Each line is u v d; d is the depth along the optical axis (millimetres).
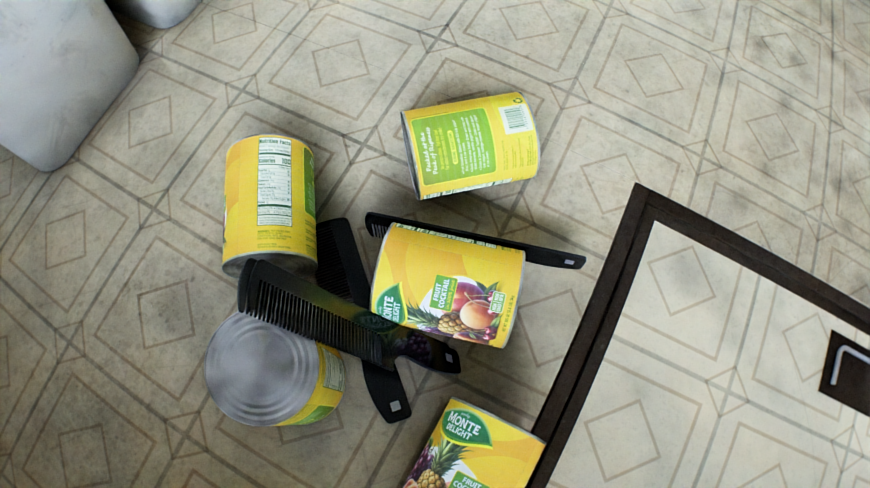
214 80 490
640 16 528
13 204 438
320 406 325
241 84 487
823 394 373
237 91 484
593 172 452
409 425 372
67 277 410
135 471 351
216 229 429
